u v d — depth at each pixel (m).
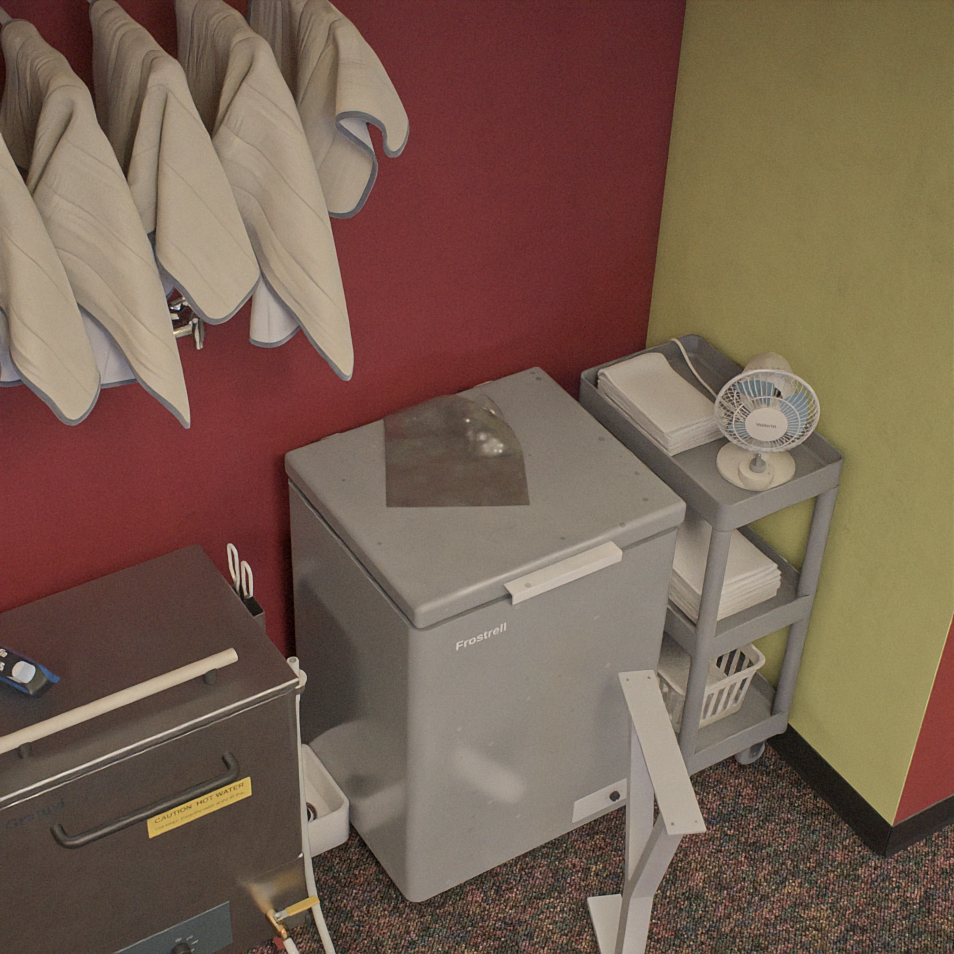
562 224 3.691
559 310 3.836
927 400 3.289
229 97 2.613
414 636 3.213
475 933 3.713
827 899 3.808
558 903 3.778
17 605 3.495
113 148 2.684
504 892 3.795
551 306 3.815
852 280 3.361
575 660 3.505
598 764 3.775
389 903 3.764
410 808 3.525
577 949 3.690
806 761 4.039
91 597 3.282
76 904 3.171
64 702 3.080
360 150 2.734
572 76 3.472
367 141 2.676
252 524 3.713
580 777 3.767
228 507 3.647
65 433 3.313
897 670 3.639
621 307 3.937
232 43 2.584
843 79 3.201
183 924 3.377
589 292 3.853
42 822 2.998
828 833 3.945
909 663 3.597
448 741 3.434
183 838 3.225
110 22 2.609
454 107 3.360
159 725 3.047
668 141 3.716
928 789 3.833
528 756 3.614
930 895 3.824
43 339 2.501
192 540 3.647
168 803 3.063
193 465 3.530
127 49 2.566
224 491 3.615
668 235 3.836
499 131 3.453
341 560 3.393
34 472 3.327
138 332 2.598
